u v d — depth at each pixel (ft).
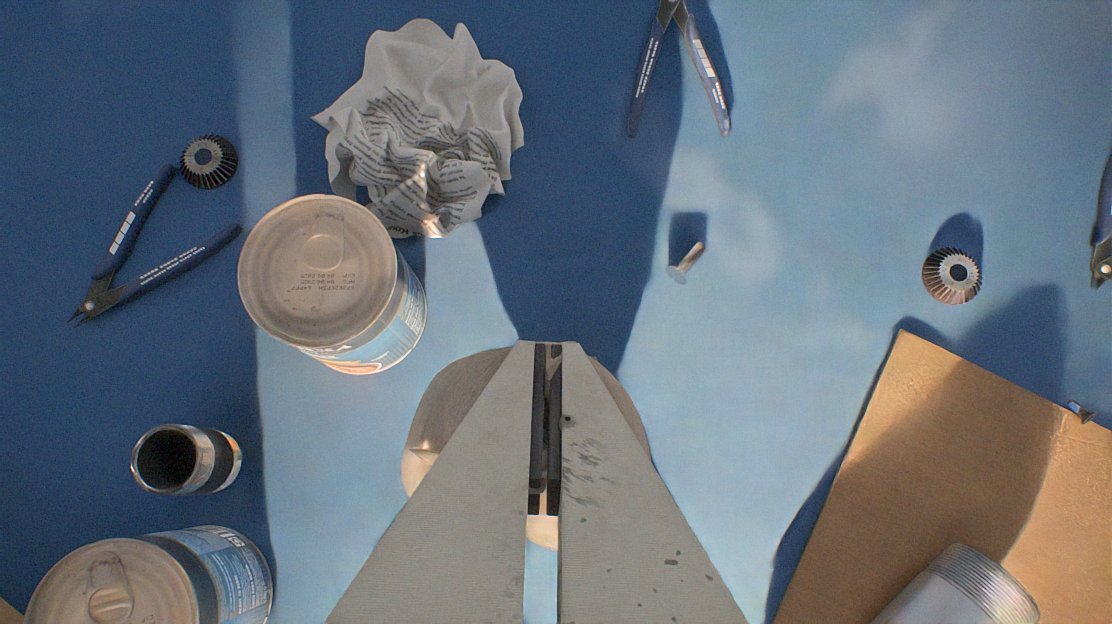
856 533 1.687
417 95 1.897
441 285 1.809
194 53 1.925
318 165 1.867
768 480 1.722
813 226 1.841
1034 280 1.816
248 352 1.775
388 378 1.765
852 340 1.786
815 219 1.844
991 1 1.962
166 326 1.787
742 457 1.732
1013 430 1.732
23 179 1.857
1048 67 1.926
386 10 1.951
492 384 0.449
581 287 1.809
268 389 1.759
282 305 1.430
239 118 1.891
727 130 1.850
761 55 1.929
